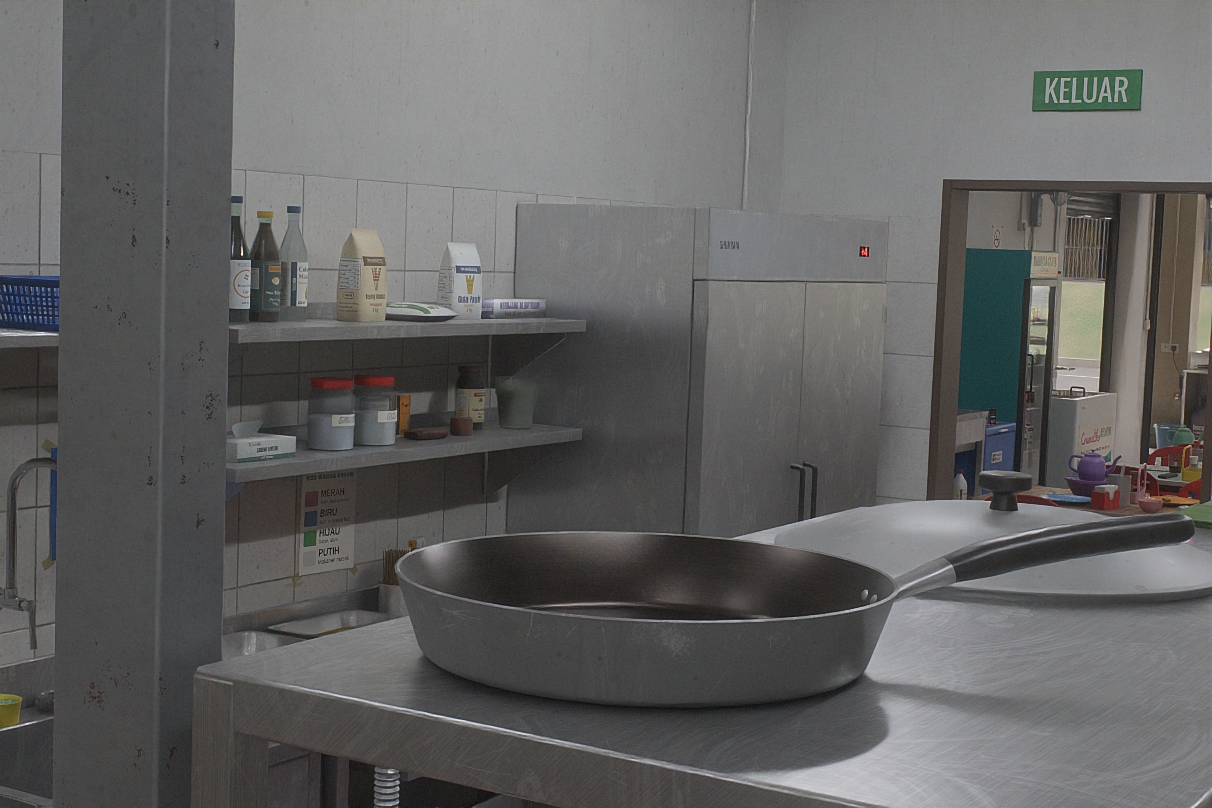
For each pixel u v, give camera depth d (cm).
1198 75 587.5
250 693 95.2
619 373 510.1
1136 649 110.4
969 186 628.2
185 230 96.4
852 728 89.3
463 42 498.7
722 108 624.9
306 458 417.7
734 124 633.0
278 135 439.5
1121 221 1671.8
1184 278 1895.4
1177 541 107.7
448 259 478.2
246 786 97.1
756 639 90.6
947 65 631.4
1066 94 609.0
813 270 549.6
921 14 635.4
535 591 114.1
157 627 97.0
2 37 369.0
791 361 540.4
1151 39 594.7
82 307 98.7
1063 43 609.9
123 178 96.6
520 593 113.5
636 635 89.5
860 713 92.3
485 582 111.9
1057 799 78.8
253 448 408.3
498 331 473.5
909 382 644.6
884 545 132.7
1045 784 81.0
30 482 383.6
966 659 105.9
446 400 504.7
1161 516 108.4
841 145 653.6
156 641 97.1
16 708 370.9
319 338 414.4
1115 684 100.9
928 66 635.0
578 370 517.2
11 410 378.0
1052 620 118.5
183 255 96.4
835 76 653.5
